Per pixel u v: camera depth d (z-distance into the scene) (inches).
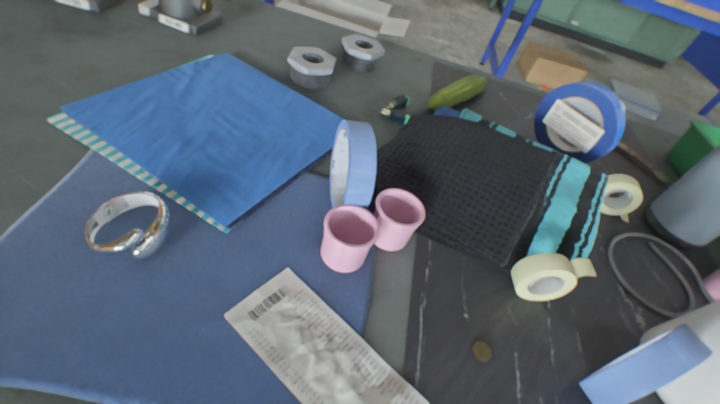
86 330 10.38
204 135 16.59
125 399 9.50
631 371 10.37
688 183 18.35
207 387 10.13
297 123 18.83
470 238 15.66
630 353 13.08
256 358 10.96
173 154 15.35
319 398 10.59
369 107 21.96
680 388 12.27
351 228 14.36
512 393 12.07
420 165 17.06
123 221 12.98
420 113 22.89
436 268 14.86
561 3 151.99
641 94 104.15
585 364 13.46
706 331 11.80
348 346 11.81
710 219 17.79
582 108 21.50
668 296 16.95
